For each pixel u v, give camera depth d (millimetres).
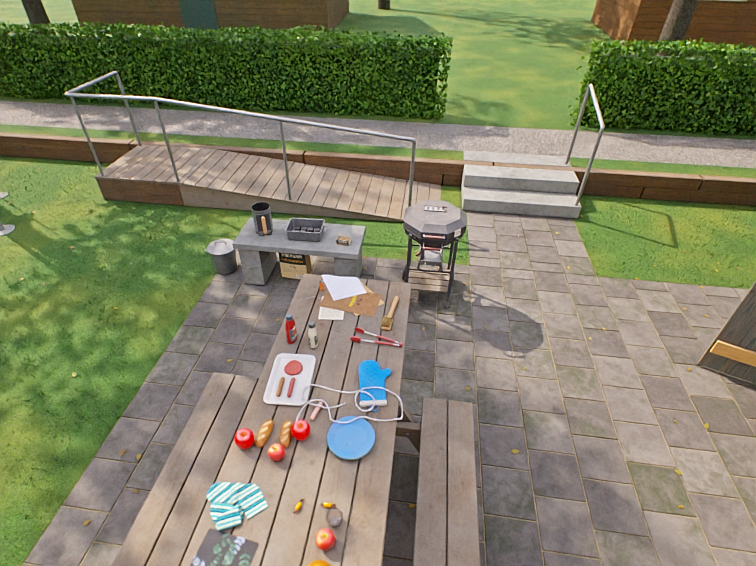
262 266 3988
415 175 5645
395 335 2562
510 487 2633
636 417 3009
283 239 3853
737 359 3157
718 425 2964
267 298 3959
